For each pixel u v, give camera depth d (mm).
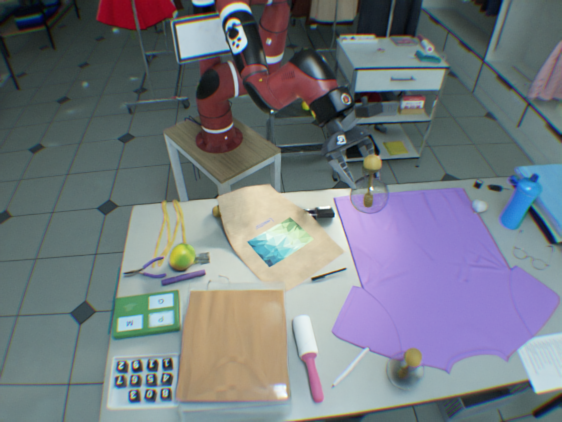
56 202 2575
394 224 1256
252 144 1675
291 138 3028
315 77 848
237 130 1733
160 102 3453
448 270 1126
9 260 2225
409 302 1056
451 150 2922
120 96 3562
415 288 1086
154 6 2636
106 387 900
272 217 1282
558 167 1321
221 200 1223
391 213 1290
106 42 4561
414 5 2362
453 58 3812
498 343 959
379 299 1065
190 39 1322
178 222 1276
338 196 1354
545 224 1229
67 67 4109
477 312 1026
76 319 1958
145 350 971
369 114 768
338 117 867
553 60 2458
